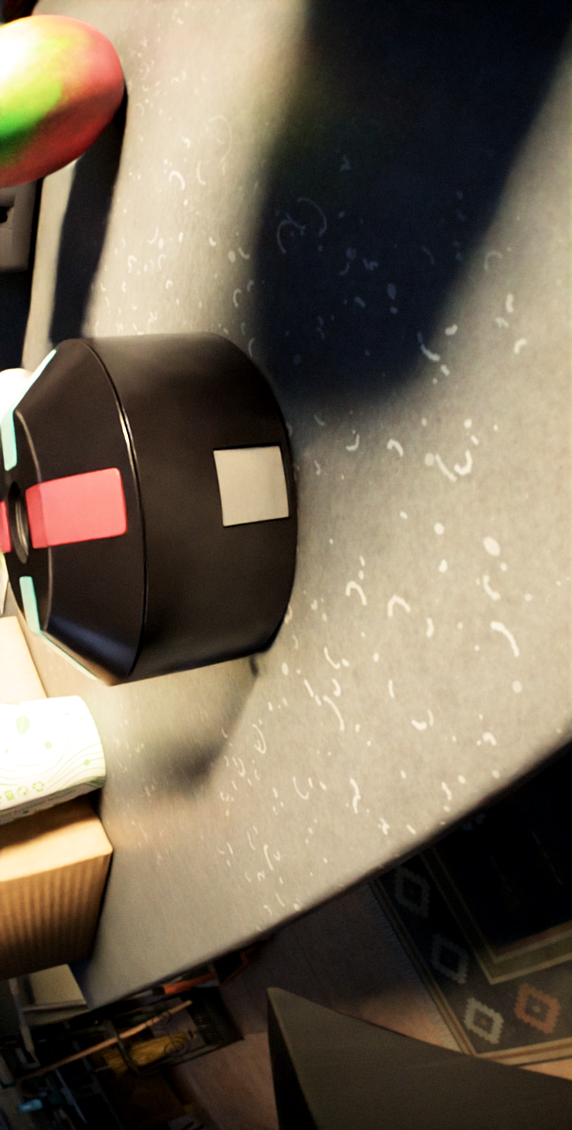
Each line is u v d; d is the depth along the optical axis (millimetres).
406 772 162
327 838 195
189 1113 3495
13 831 380
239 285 188
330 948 1746
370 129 134
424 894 1376
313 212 156
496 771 138
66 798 364
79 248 291
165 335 192
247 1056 2475
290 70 151
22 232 334
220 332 200
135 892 376
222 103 179
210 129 187
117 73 217
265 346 183
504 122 105
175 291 220
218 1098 3023
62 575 169
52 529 165
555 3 85
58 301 324
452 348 130
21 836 379
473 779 143
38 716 359
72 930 476
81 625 176
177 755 278
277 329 177
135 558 162
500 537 129
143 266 237
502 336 119
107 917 458
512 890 1158
